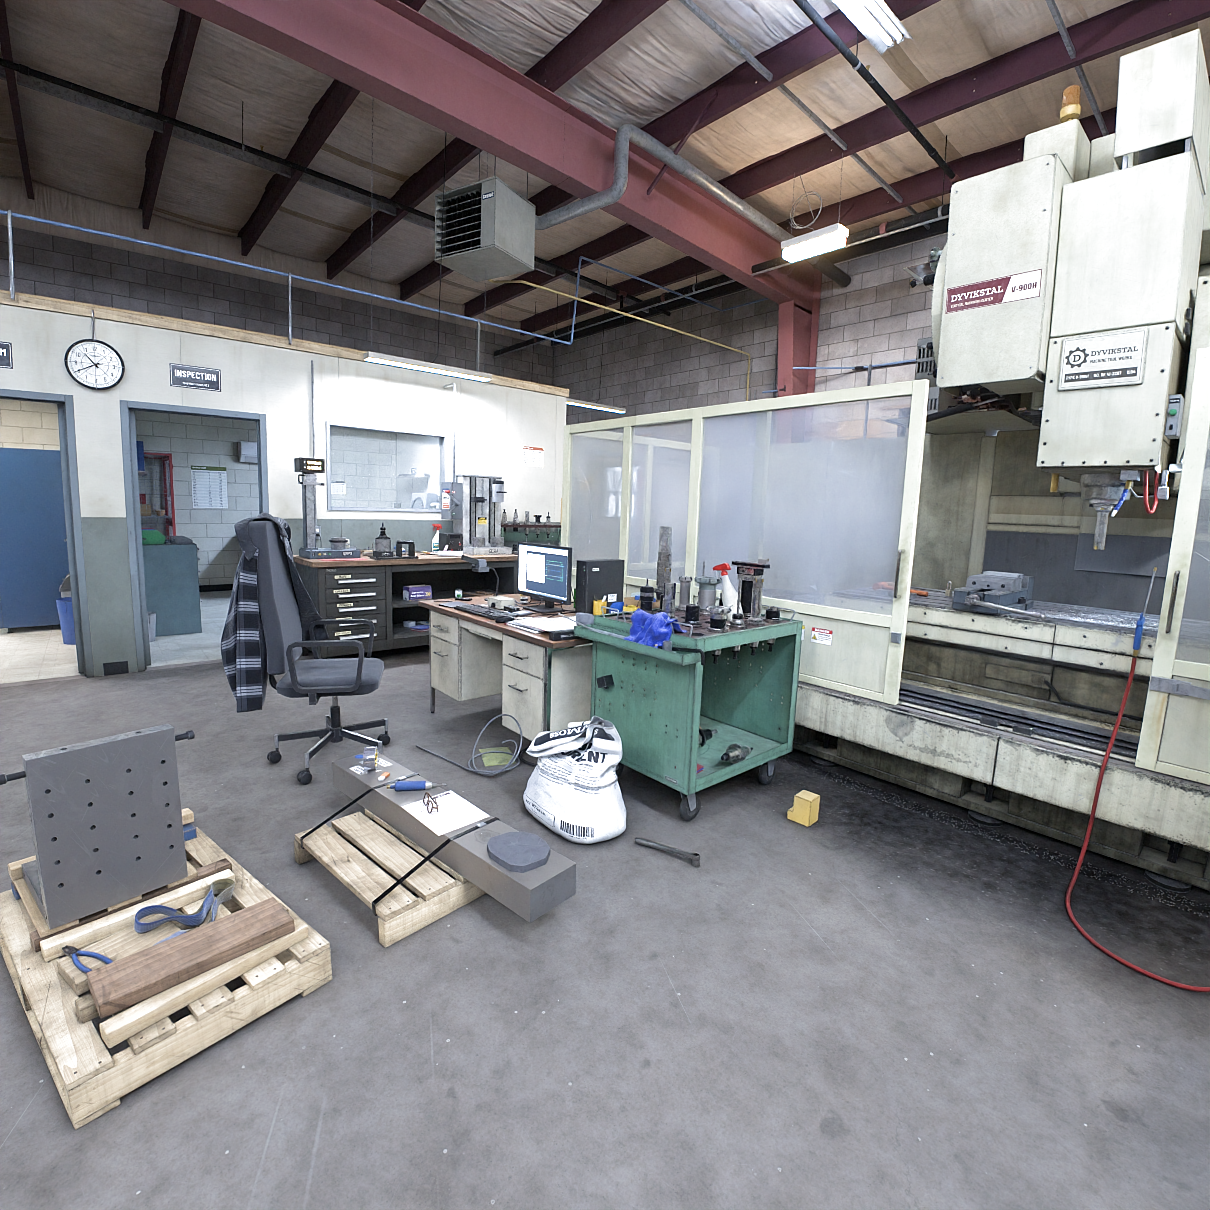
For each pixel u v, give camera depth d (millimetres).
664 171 5608
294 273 9143
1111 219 2560
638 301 9067
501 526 6473
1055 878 2315
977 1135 1301
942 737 2703
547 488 7044
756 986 1754
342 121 5832
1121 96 2483
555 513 7164
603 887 2216
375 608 5142
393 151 6295
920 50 4477
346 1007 1621
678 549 9329
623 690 2862
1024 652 2654
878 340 7412
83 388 4247
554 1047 1526
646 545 5447
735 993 1725
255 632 2834
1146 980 1767
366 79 4099
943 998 1711
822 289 7915
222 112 5696
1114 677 2463
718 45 4631
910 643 3099
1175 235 2401
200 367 4704
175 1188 1133
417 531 6082
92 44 4792
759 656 3226
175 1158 1191
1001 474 4034
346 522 5615
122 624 4588
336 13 3944
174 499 8516
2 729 3404
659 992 1723
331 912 2011
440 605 3807
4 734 3334
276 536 3008
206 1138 1239
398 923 1884
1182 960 1849
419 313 10503
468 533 6097
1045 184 2634
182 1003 1435
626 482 4248
